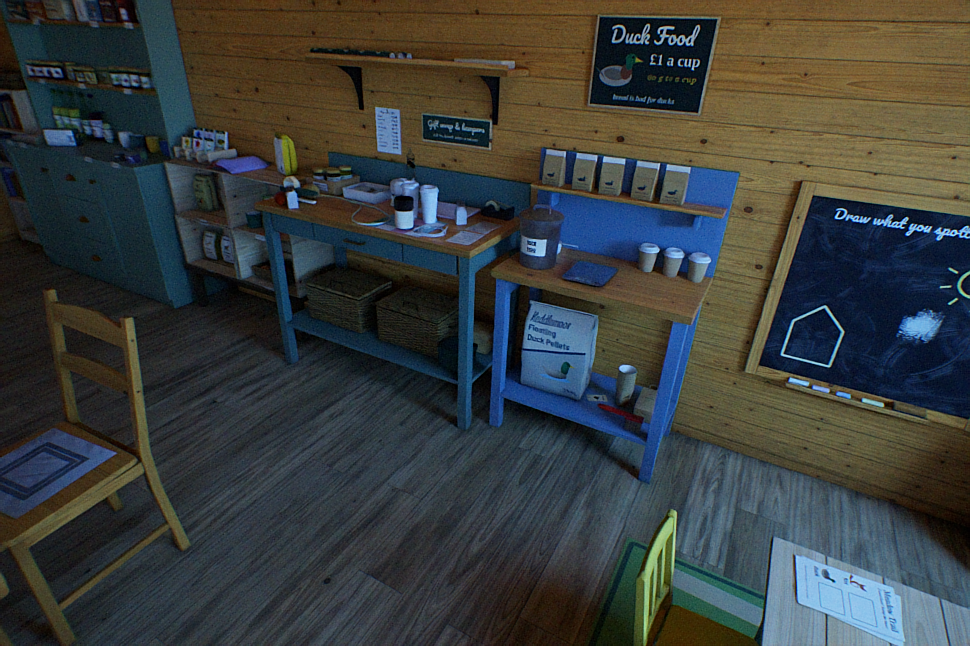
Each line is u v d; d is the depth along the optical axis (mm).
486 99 2413
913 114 1740
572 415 2379
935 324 1927
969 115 1677
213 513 2091
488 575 1890
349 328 2862
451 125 2531
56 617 1572
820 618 1235
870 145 1824
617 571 1916
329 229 2476
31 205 3946
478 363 2618
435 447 2468
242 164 3043
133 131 3707
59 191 3662
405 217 2289
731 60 1916
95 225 3613
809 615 1240
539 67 2246
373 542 1997
